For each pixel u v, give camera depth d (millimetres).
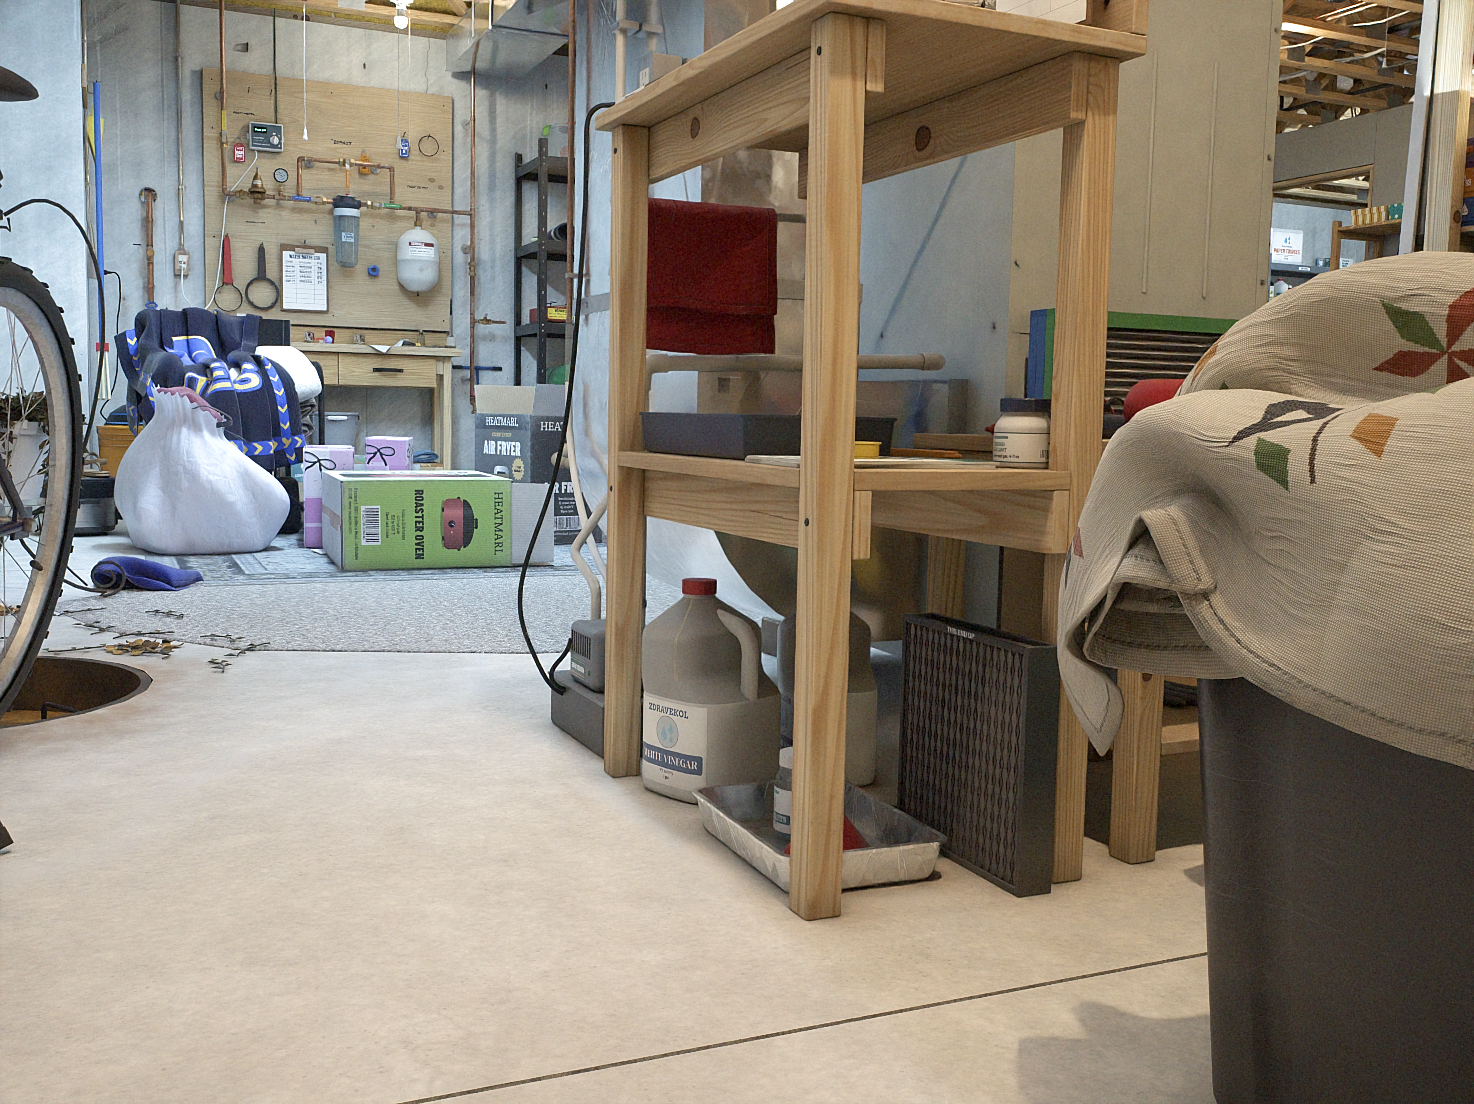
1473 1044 746
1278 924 879
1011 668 1369
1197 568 748
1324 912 833
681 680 1661
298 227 6635
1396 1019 791
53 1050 997
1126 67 2068
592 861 1443
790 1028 1060
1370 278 830
